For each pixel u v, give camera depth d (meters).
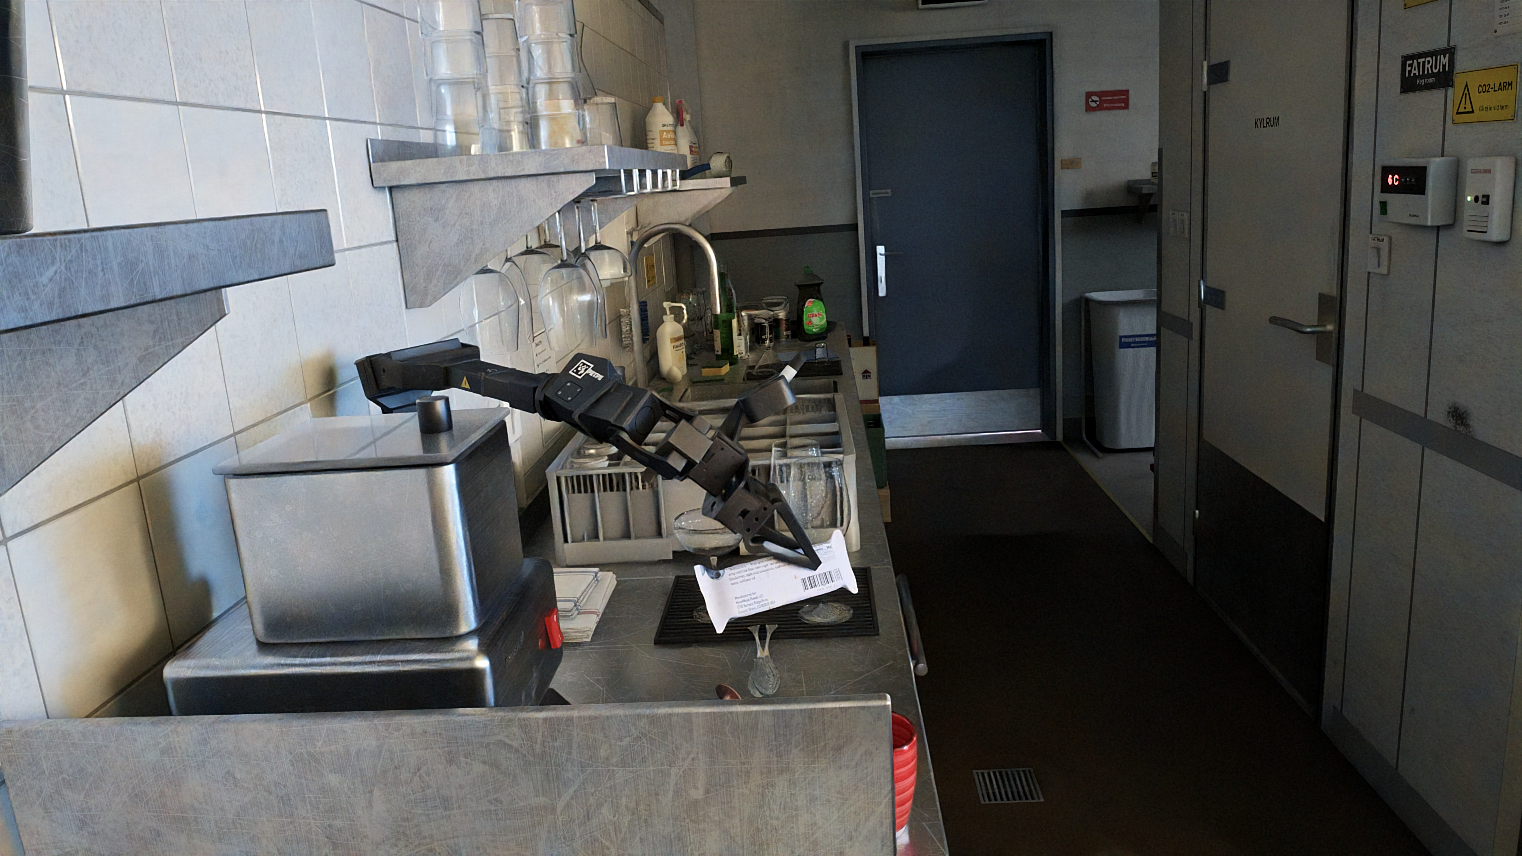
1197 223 3.490
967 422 5.995
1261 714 2.863
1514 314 1.888
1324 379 2.656
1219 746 2.726
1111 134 5.405
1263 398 3.042
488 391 1.052
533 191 1.384
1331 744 2.692
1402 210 2.144
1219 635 3.347
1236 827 2.394
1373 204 2.362
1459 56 2.002
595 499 1.729
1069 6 5.278
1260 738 2.747
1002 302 5.834
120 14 0.854
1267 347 2.994
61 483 0.761
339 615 0.748
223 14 1.010
